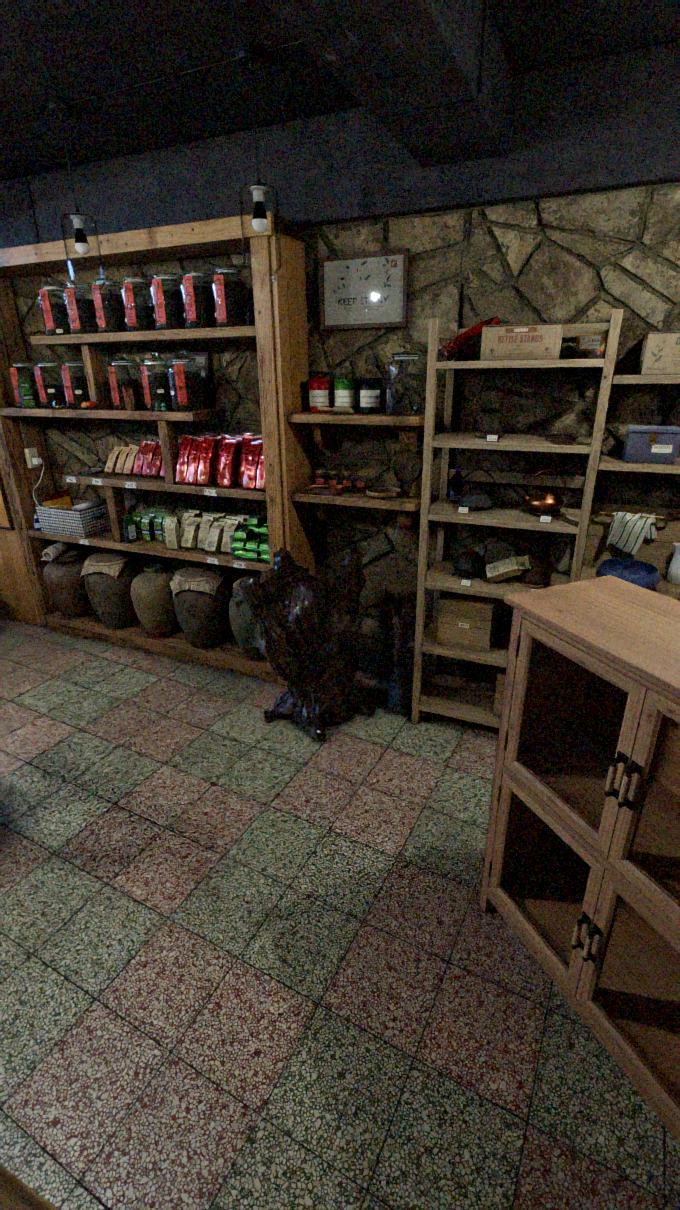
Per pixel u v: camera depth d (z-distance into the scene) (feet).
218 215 8.963
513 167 7.172
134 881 6.744
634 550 8.080
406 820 7.591
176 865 6.953
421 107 5.783
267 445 9.122
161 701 10.392
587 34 6.046
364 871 6.833
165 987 5.583
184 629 11.304
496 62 6.062
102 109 7.621
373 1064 4.943
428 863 6.930
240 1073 4.894
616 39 6.147
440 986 5.556
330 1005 5.405
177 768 8.642
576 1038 5.112
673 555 8.083
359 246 8.440
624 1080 4.808
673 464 7.238
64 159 9.404
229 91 7.176
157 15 5.615
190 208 9.111
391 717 9.820
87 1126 4.565
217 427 10.594
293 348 8.850
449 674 10.404
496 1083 4.800
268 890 6.603
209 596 10.951
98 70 6.629
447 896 6.496
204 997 5.489
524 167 7.126
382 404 8.861
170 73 6.719
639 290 7.251
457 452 8.898
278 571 9.093
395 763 8.682
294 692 9.488
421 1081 4.821
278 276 8.170
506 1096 4.714
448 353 7.944
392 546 10.029
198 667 11.557
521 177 7.175
